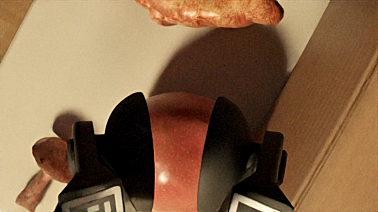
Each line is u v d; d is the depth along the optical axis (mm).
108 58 410
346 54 296
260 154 182
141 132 182
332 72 305
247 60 411
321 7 409
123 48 409
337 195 254
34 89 411
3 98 411
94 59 410
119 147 184
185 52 410
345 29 322
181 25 409
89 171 169
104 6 407
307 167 263
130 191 185
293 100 356
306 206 254
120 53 410
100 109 412
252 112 413
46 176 397
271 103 413
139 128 183
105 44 409
